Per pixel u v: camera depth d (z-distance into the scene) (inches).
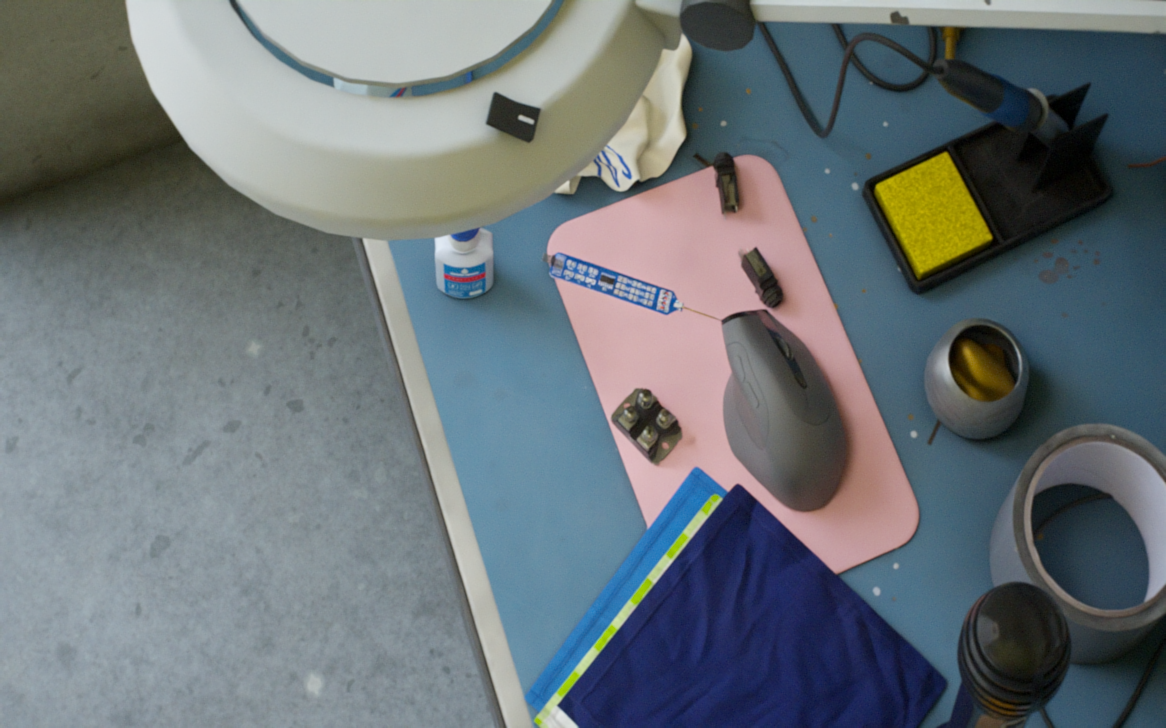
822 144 51.13
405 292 49.17
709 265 49.67
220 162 25.55
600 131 25.89
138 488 82.95
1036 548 47.36
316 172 25.18
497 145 25.26
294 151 25.15
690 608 46.25
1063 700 46.01
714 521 47.05
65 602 81.02
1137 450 45.75
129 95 84.52
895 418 48.44
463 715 80.01
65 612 80.86
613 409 48.18
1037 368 49.08
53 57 80.26
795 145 51.09
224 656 80.48
